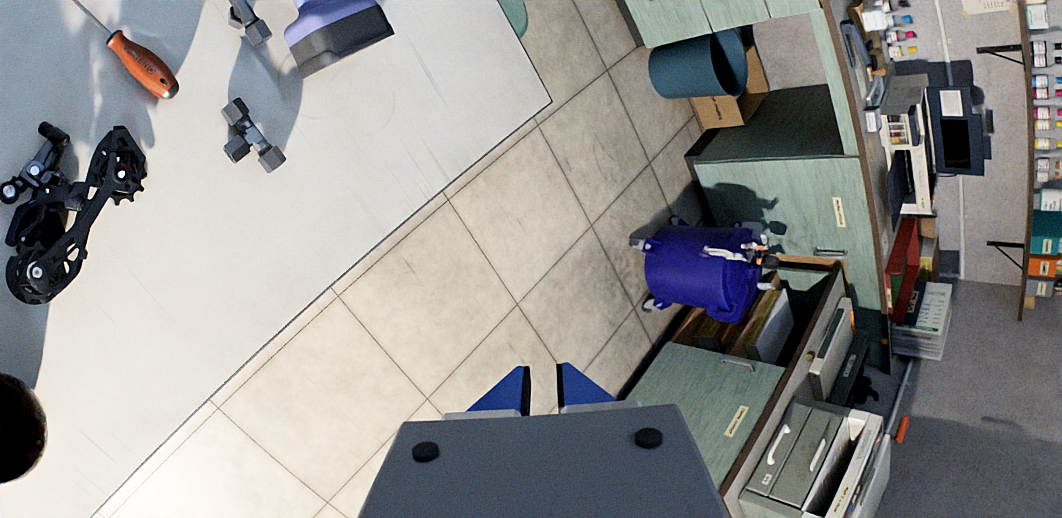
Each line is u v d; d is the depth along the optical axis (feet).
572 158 5.494
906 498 4.901
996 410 4.942
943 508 4.528
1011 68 4.434
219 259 1.346
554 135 5.310
